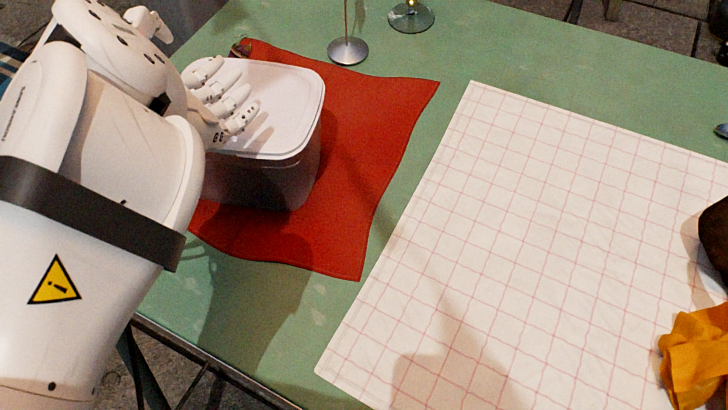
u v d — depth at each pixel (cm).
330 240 71.5
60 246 29.4
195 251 71.2
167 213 34.3
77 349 30.5
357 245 70.9
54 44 31.2
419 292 66.7
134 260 32.3
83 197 29.7
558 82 88.1
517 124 82.8
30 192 28.0
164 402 109.7
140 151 32.6
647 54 91.3
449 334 63.5
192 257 70.7
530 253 69.6
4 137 30.6
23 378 28.7
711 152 78.6
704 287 66.2
